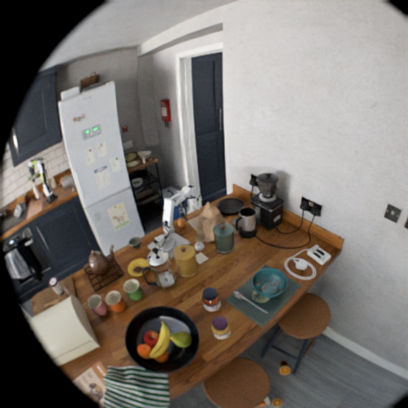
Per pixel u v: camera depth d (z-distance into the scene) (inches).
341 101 34.95
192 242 50.01
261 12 35.48
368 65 27.83
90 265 36.30
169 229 46.10
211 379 32.34
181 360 26.58
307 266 43.90
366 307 47.66
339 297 53.62
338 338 58.82
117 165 79.28
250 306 36.26
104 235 85.05
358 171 38.40
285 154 49.55
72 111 55.75
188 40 66.43
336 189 43.57
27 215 56.62
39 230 61.13
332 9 25.72
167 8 35.97
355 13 23.39
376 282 43.37
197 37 62.61
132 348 25.70
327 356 56.08
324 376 50.05
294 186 51.39
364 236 42.36
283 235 52.04
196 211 60.07
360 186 39.25
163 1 30.38
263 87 45.66
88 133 64.53
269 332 65.71
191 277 41.64
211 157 119.23
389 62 24.75
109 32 41.20
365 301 47.38
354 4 22.24
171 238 48.10
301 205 50.23
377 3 19.10
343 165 40.31
